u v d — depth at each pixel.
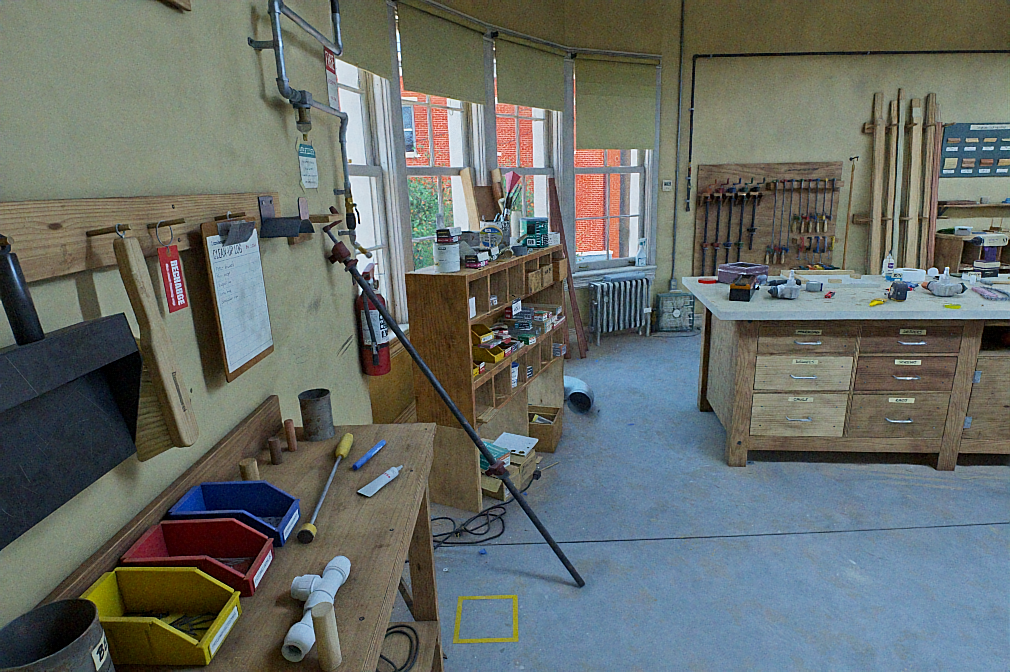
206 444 1.095
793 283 2.759
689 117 5.101
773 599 1.949
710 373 3.423
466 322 2.304
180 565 0.790
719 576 2.077
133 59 0.906
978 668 1.626
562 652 1.763
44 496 0.630
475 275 2.324
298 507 1.009
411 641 1.444
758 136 5.147
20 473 0.606
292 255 1.568
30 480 0.617
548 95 4.409
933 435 2.699
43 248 0.696
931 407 2.663
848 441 2.759
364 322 2.167
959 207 5.326
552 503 2.602
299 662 0.699
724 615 1.887
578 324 4.748
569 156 4.775
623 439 3.225
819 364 2.674
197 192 1.092
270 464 1.221
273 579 0.854
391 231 3.252
